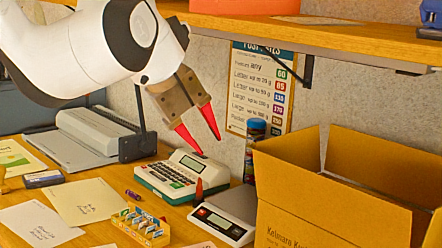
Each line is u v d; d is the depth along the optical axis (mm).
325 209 738
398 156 875
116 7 525
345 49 670
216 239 1003
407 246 644
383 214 654
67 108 1716
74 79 546
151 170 1243
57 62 537
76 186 1209
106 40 511
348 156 954
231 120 1307
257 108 1224
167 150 1505
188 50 1416
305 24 787
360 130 1014
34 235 981
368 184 929
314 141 978
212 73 1350
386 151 892
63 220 1046
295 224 808
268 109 1195
